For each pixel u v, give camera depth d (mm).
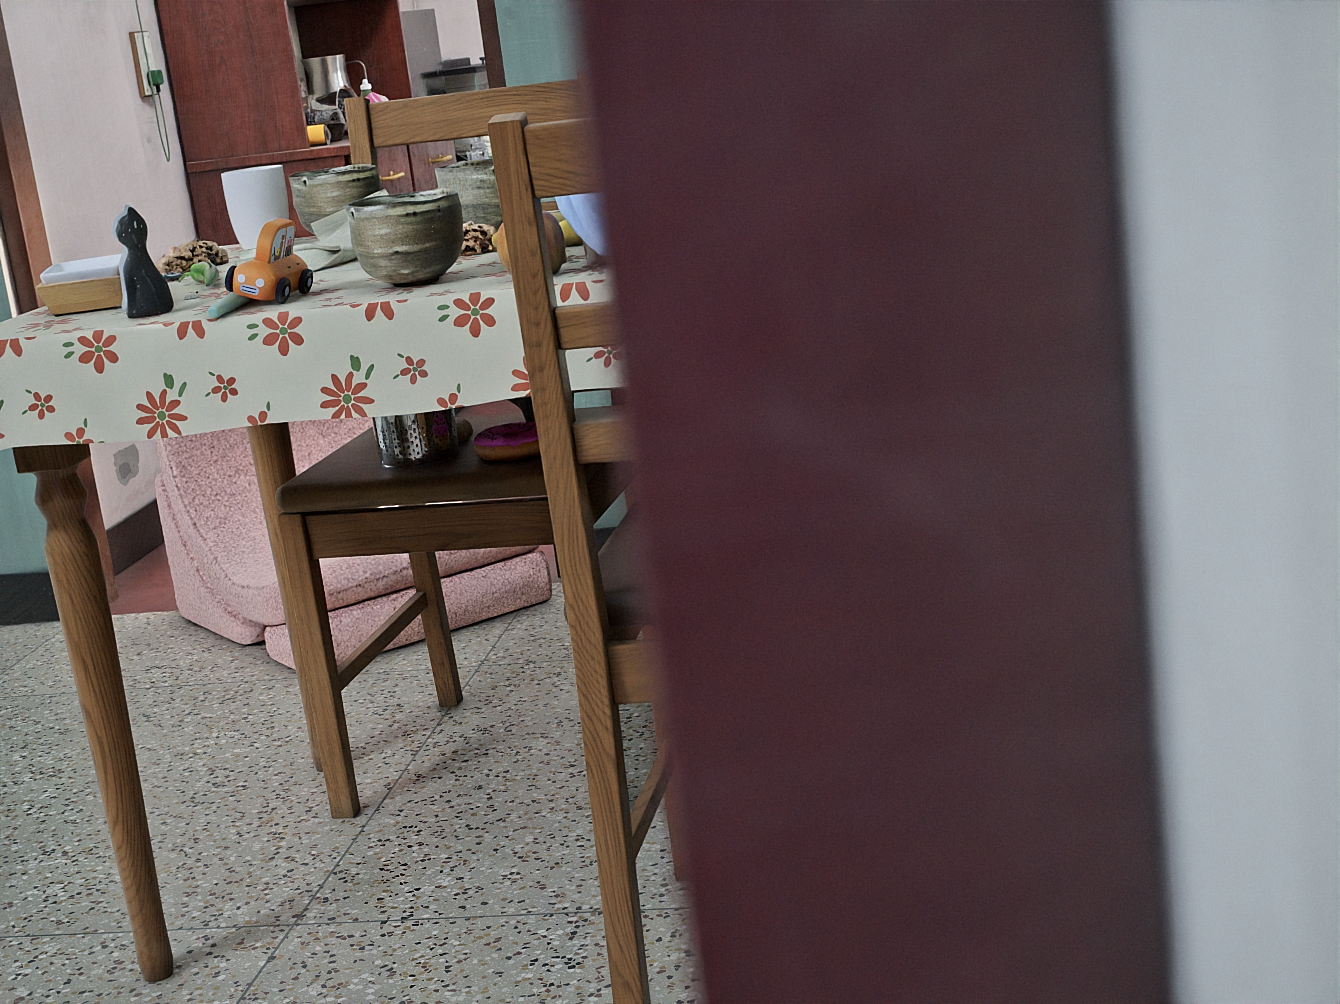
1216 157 86
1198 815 127
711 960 162
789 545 151
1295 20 61
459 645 3386
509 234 1772
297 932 2365
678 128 144
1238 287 81
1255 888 94
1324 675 66
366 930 2348
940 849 156
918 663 152
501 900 2382
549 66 3437
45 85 4019
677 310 148
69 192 4085
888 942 159
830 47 141
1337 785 67
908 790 155
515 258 1779
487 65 3483
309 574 2603
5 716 3311
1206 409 99
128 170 4369
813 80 142
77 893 2558
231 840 2668
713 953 162
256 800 2799
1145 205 131
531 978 2180
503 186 1758
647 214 146
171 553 3696
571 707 3015
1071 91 139
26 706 3350
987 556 149
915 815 156
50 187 4006
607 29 143
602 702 1906
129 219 2069
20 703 3370
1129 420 145
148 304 2089
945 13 139
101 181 4234
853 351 147
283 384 2006
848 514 150
